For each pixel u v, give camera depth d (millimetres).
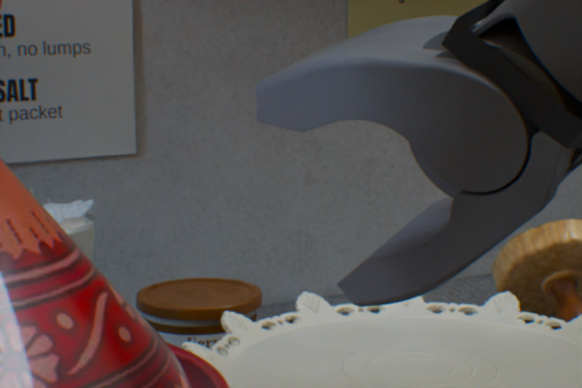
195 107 1099
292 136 1148
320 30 1145
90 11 1038
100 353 552
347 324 864
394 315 883
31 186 1040
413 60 458
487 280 1236
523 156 445
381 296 504
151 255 1100
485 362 775
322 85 479
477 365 769
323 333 842
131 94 1066
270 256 1156
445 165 462
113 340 566
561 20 433
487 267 1277
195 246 1119
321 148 1164
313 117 488
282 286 1167
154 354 590
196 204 1113
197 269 1123
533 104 438
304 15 1135
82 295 569
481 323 864
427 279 484
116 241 1083
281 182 1150
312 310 875
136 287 1098
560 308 1013
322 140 1164
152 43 1071
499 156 450
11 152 1025
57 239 583
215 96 1106
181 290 917
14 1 1007
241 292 910
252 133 1129
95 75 1048
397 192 1211
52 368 529
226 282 939
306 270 1177
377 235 1208
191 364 673
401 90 460
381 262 495
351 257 1198
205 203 1117
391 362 776
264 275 1156
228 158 1121
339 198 1182
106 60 1051
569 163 464
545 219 1303
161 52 1076
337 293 1197
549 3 437
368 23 1165
